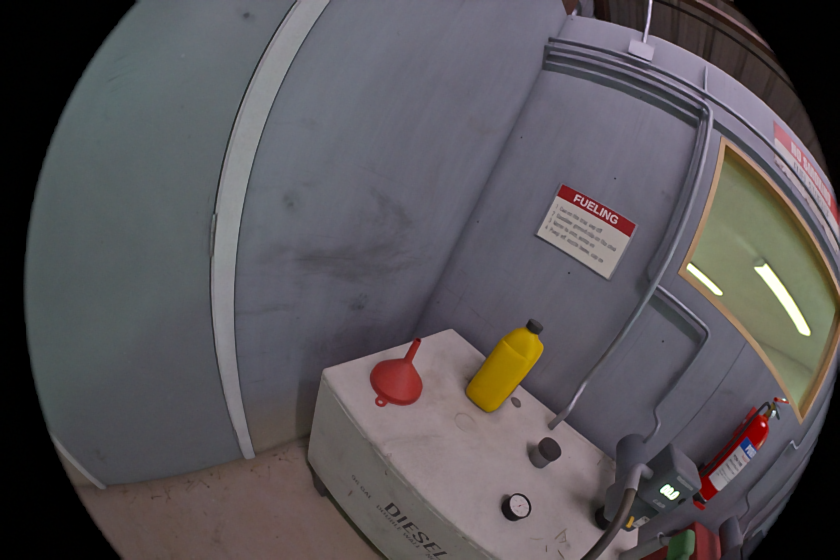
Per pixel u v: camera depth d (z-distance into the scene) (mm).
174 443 402
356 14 267
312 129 389
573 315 770
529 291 865
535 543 306
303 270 570
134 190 172
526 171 834
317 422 609
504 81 650
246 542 400
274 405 730
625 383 651
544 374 837
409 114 522
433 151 654
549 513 385
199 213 309
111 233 155
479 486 424
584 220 724
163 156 196
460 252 1031
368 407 510
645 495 271
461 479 428
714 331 443
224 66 189
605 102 603
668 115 459
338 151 462
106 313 176
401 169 617
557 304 804
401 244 794
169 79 122
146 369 294
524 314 880
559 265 793
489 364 635
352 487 541
